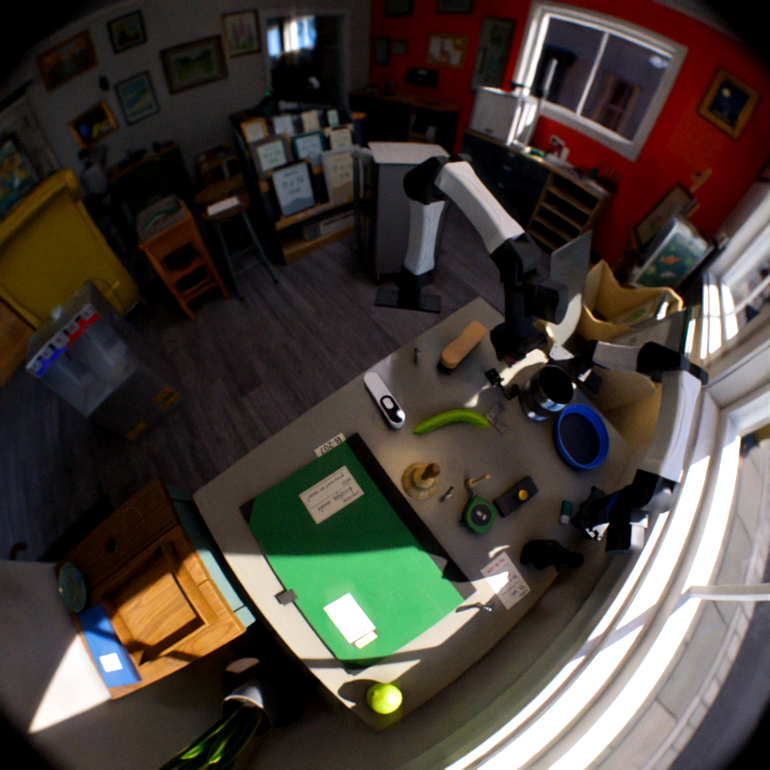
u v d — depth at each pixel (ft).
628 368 1.561
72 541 3.062
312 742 1.339
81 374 3.057
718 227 3.511
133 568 1.251
